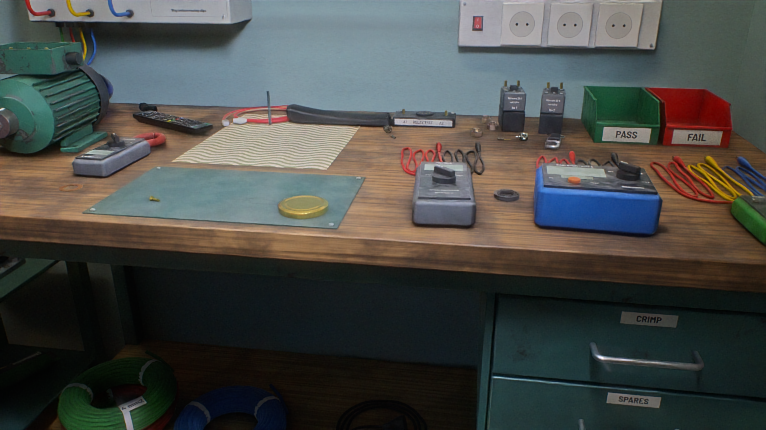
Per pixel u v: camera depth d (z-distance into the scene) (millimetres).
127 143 1071
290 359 1660
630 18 1241
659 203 765
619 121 1332
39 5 1330
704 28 1264
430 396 1519
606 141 1184
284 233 801
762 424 847
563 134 1245
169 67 1474
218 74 1462
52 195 927
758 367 816
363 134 1247
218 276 1678
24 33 1498
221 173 1015
